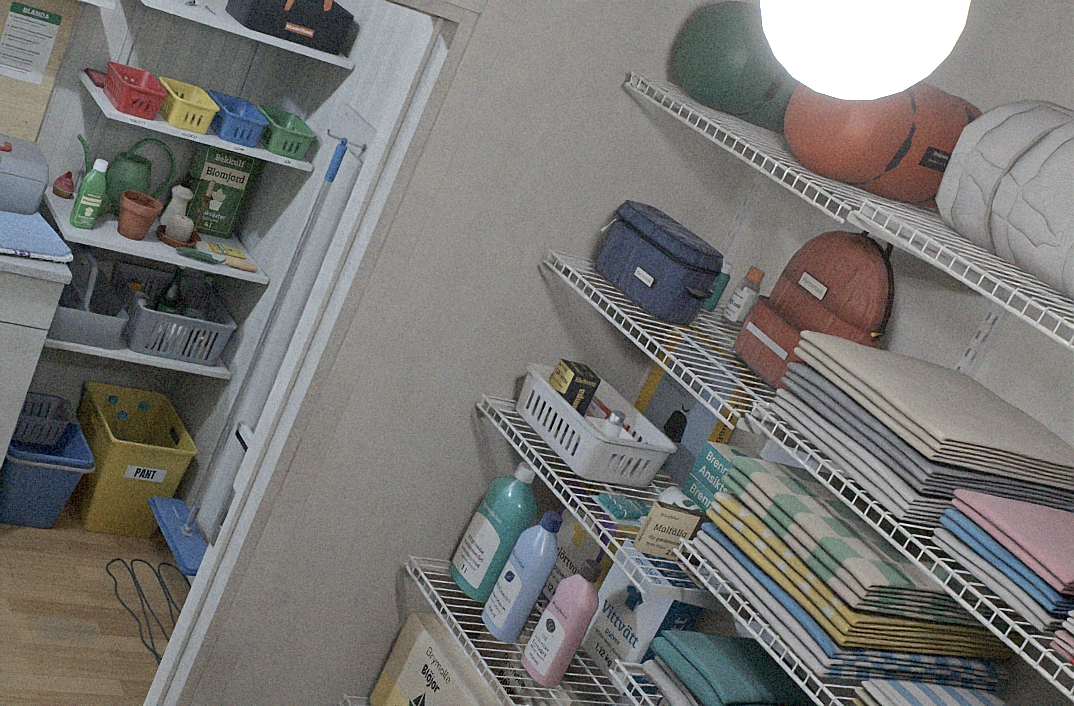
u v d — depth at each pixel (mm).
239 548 2869
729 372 2433
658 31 2664
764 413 2201
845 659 2043
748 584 2170
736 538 2195
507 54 2573
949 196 2089
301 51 4238
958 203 2079
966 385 2221
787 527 2117
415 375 2825
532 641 2692
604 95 2685
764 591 2144
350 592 3023
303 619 3010
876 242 2364
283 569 2929
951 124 2241
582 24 2600
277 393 2818
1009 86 2409
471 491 3015
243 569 2891
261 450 2838
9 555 4423
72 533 4665
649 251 2550
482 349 2855
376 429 2851
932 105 2224
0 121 4378
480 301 2799
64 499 4585
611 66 2662
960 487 1988
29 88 4363
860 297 2307
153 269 4784
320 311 2739
